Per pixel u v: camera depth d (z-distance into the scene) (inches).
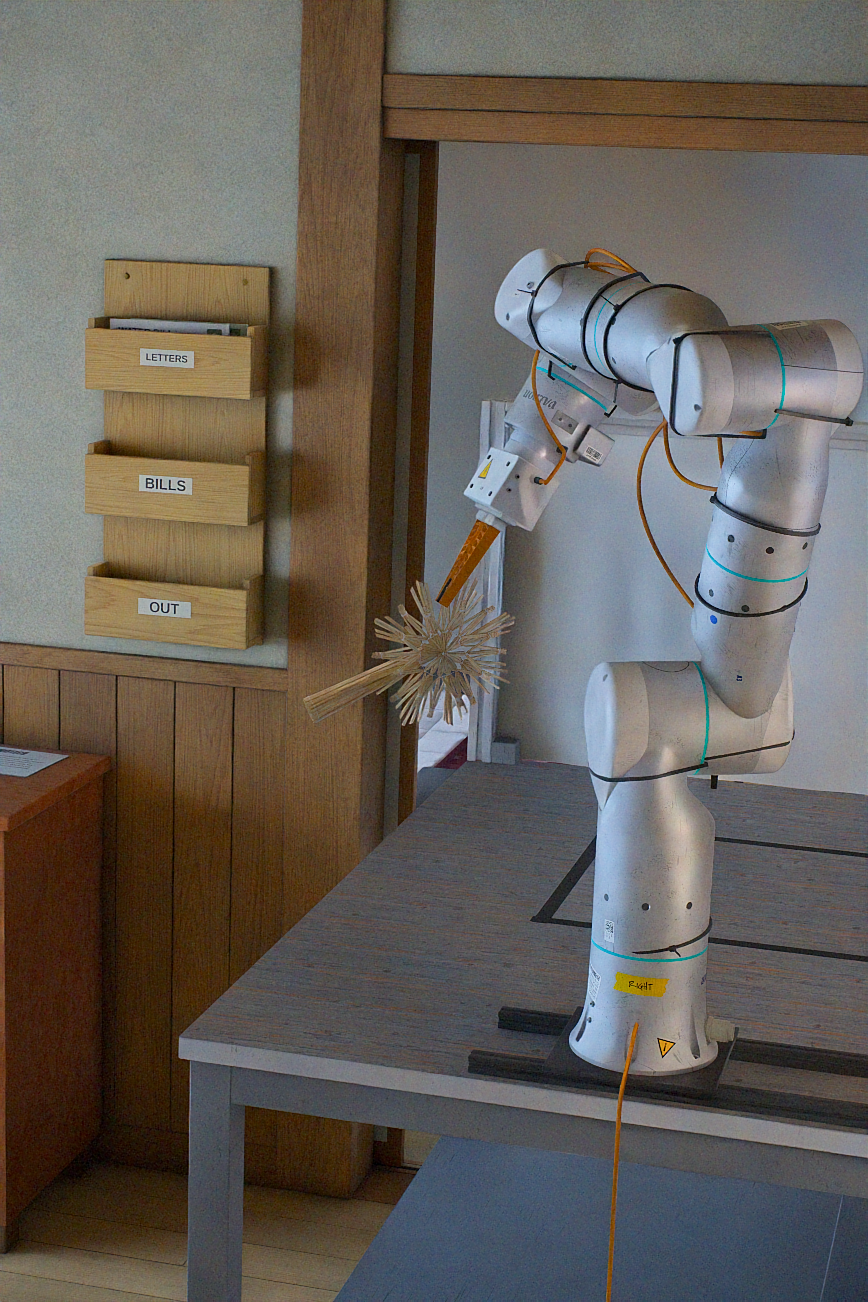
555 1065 91.63
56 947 147.34
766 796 137.01
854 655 136.70
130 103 143.38
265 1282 142.58
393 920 111.77
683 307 84.54
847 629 136.43
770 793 137.72
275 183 141.96
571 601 140.74
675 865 89.90
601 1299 123.21
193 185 143.37
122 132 143.90
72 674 152.12
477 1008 100.40
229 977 153.71
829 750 138.17
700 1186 137.54
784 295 152.36
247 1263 144.94
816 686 137.61
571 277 92.49
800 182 150.63
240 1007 99.45
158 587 145.62
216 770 150.77
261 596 146.96
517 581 141.34
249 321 143.70
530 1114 92.61
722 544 85.43
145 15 141.98
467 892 116.56
